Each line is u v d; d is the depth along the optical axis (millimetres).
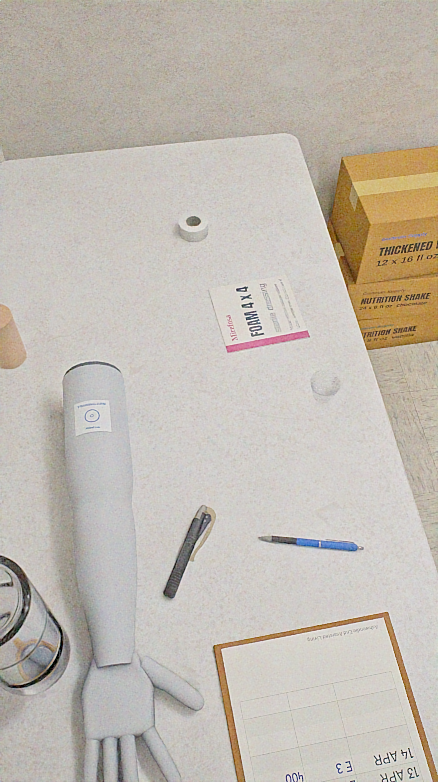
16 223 1294
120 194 1335
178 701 861
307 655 884
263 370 1121
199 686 870
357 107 1709
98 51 1494
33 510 994
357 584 938
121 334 1159
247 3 1454
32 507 996
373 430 1063
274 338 1151
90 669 849
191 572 947
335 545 957
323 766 817
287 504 1000
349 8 1495
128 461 967
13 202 1324
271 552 962
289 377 1114
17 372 1119
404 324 1998
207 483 1017
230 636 902
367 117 1738
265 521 986
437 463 1882
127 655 850
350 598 928
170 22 1464
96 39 1471
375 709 850
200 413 1079
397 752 825
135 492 1009
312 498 1005
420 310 1942
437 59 1629
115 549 887
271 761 820
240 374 1117
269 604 924
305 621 913
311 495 1007
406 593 932
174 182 1353
